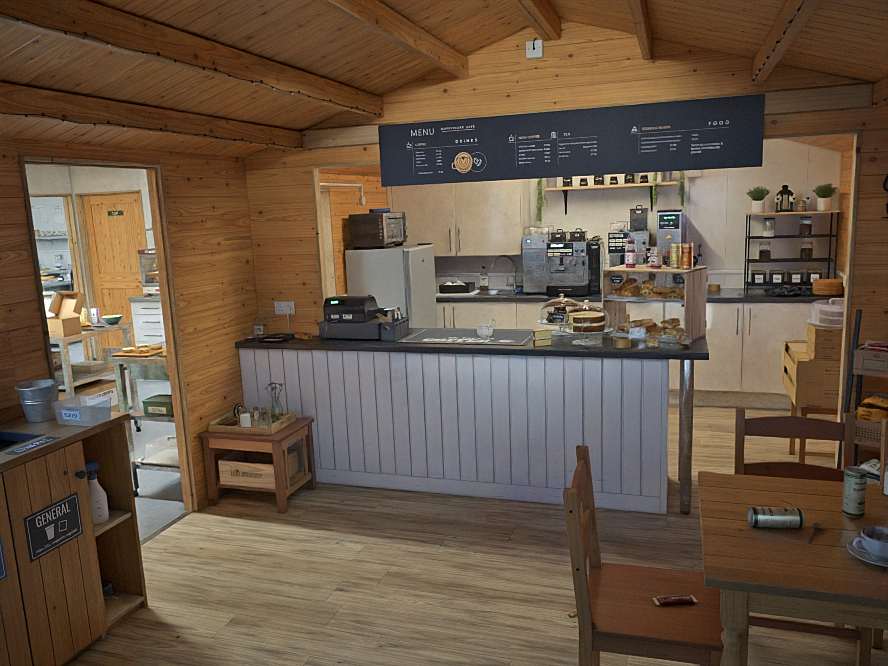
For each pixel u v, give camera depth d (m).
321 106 4.060
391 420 4.320
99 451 3.097
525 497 4.132
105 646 2.910
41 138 3.118
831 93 3.475
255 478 4.195
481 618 2.991
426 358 4.173
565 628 2.896
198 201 4.173
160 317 7.345
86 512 2.830
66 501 2.732
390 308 4.662
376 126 4.234
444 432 4.223
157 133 3.242
